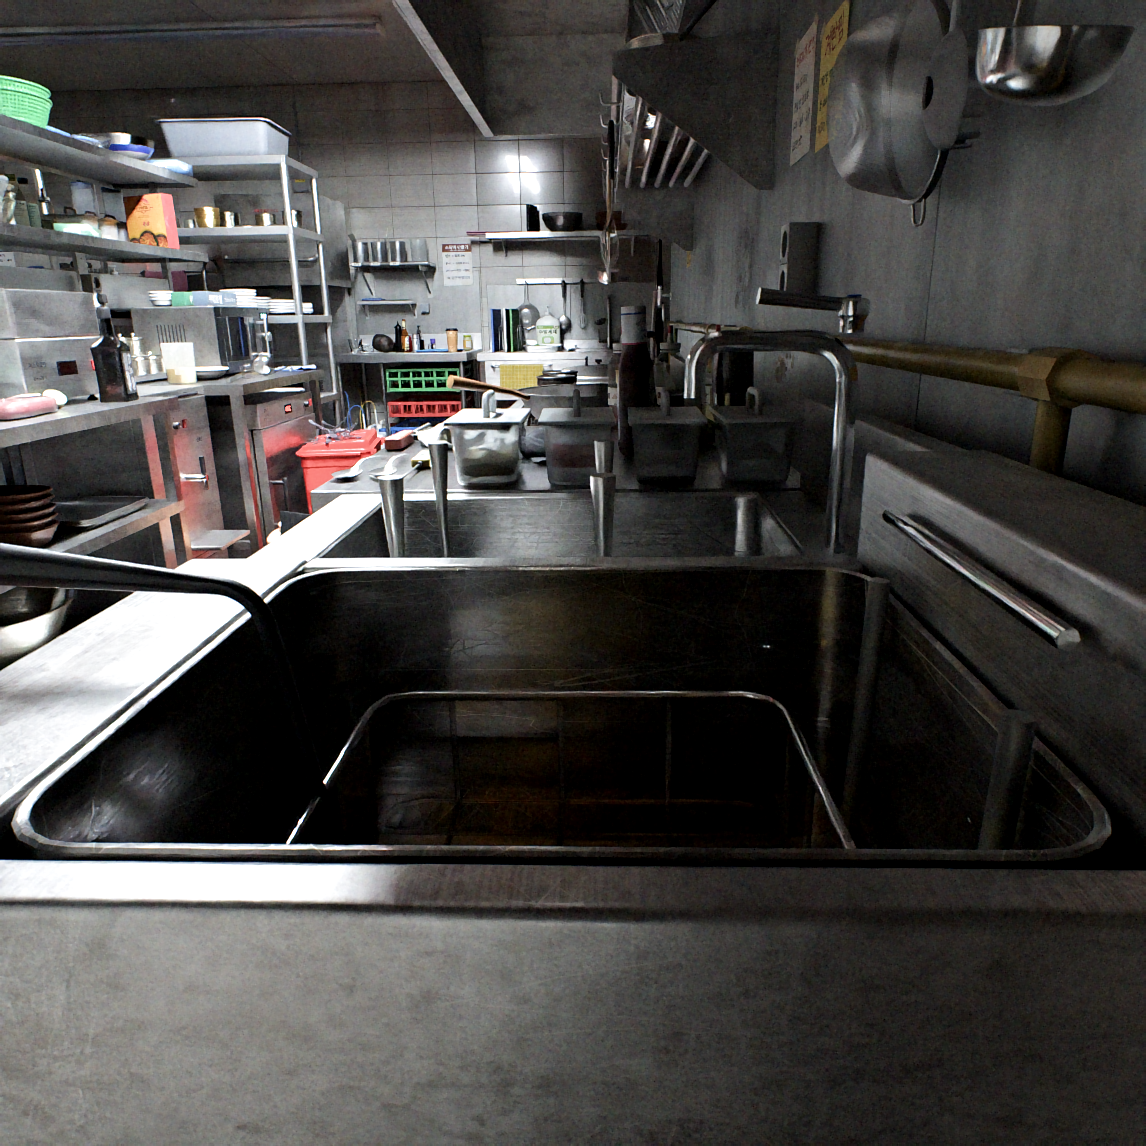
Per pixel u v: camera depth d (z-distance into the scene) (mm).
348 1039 205
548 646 468
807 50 1340
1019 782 263
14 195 2759
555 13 3707
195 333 3443
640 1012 200
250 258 5167
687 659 468
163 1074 211
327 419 5518
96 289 3206
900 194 802
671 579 454
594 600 459
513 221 5736
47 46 4690
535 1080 207
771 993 197
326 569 466
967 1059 201
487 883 202
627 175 2837
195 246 5857
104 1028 207
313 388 3941
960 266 766
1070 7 583
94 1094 214
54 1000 205
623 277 5788
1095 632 240
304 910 196
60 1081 213
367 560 475
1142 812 219
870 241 1028
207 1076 211
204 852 217
